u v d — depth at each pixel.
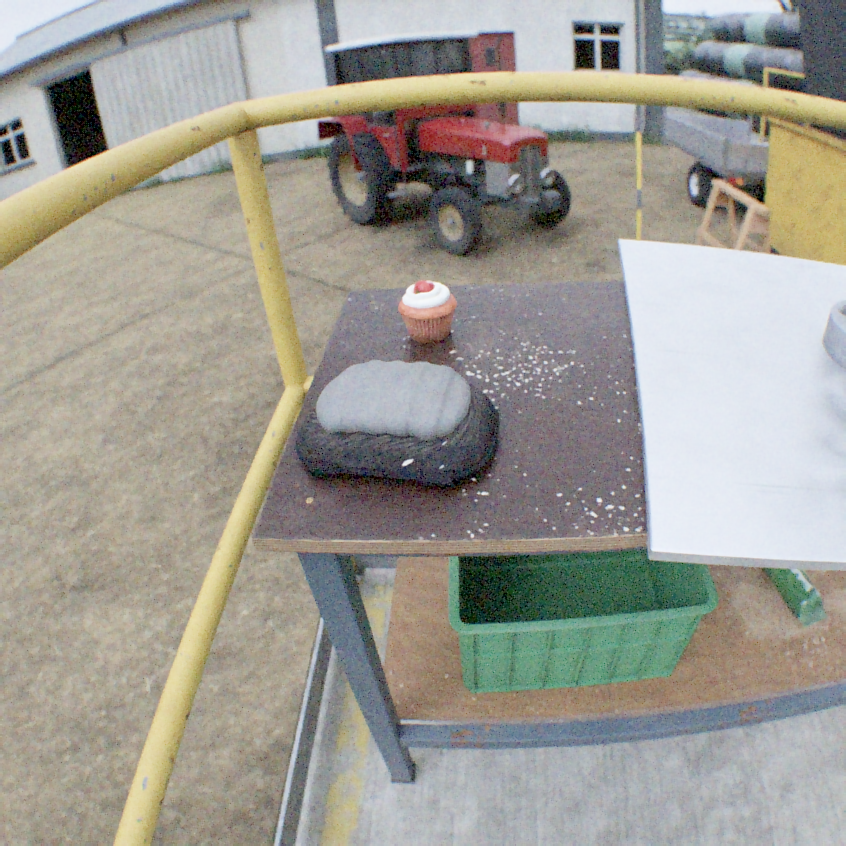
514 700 0.858
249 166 0.813
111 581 2.227
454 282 4.357
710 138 4.915
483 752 1.017
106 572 2.271
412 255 4.930
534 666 0.820
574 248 4.784
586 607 0.986
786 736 0.908
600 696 0.840
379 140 5.180
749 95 0.665
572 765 0.967
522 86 0.710
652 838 0.810
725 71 12.837
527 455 0.540
